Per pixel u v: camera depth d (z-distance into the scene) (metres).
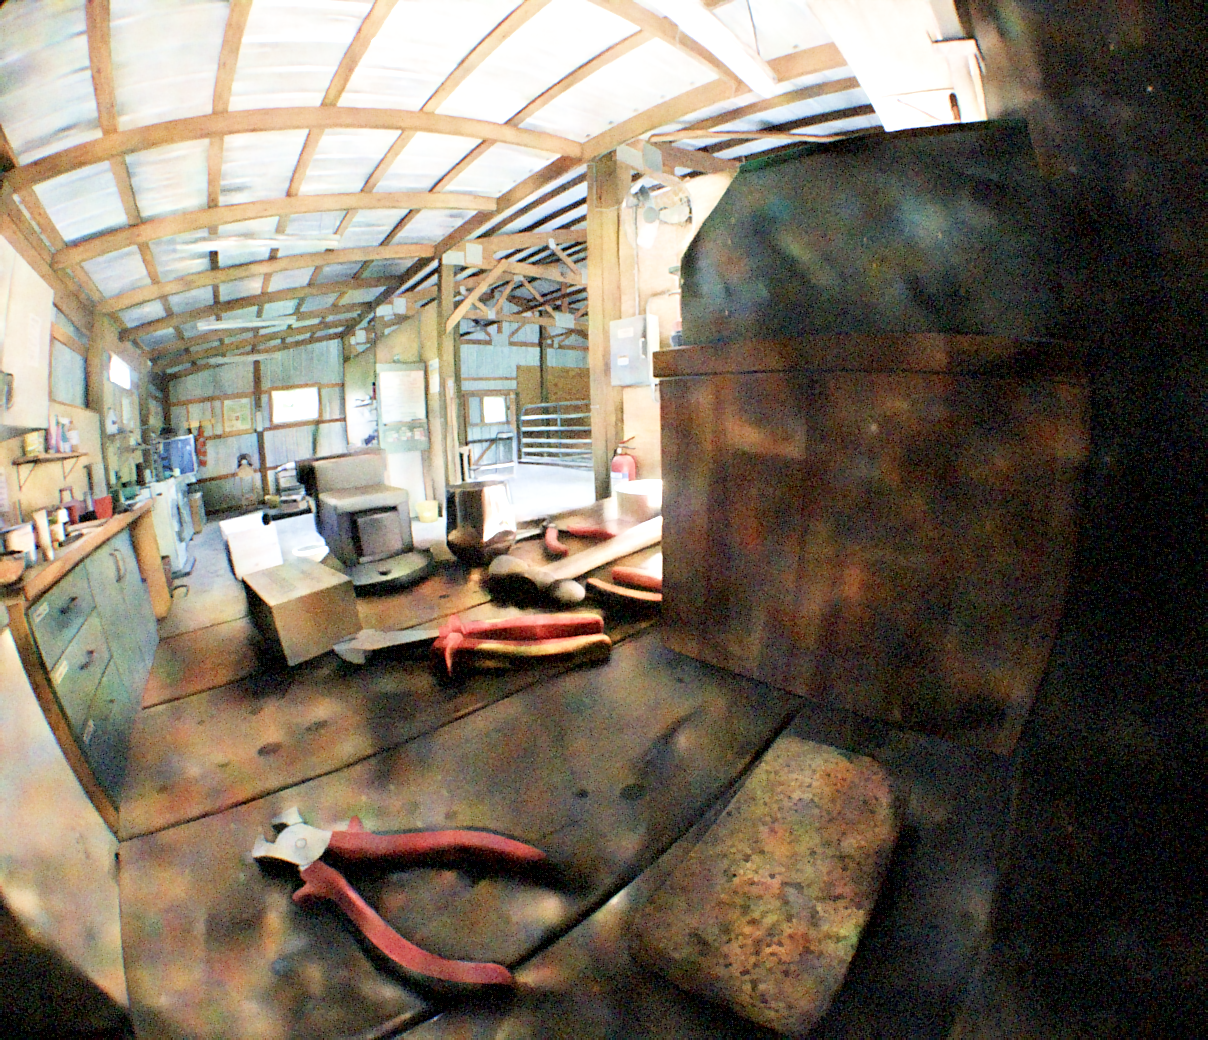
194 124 0.882
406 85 1.462
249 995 0.057
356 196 2.444
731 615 0.272
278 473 6.477
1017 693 0.160
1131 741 0.052
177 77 0.592
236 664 0.262
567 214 4.735
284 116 1.205
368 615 0.367
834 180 0.190
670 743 0.217
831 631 0.228
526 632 0.321
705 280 0.263
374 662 0.290
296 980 0.071
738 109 2.291
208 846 0.110
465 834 0.145
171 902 0.075
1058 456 0.137
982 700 0.173
